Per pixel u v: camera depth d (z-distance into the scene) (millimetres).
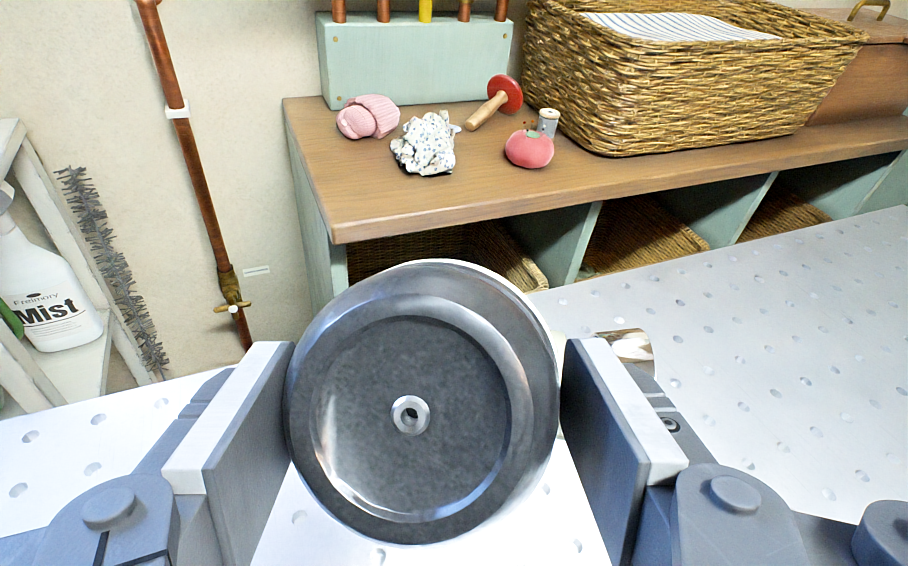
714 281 663
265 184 860
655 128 693
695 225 1032
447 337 77
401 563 366
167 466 61
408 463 76
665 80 629
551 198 631
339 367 78
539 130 728
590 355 87
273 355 87
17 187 711
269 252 957
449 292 78
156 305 936
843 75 828
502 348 75
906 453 482
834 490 444
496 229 976
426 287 78
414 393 77
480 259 1077
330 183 590
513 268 944
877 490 449
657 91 636
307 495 397
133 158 747
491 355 75
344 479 77
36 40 612
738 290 653
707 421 499
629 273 659
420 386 77
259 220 902
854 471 461
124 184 767
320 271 736
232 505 66
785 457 466
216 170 809
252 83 743
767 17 882
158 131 736
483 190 611
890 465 470
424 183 611
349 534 378
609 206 1213
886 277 709
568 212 781
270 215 904
